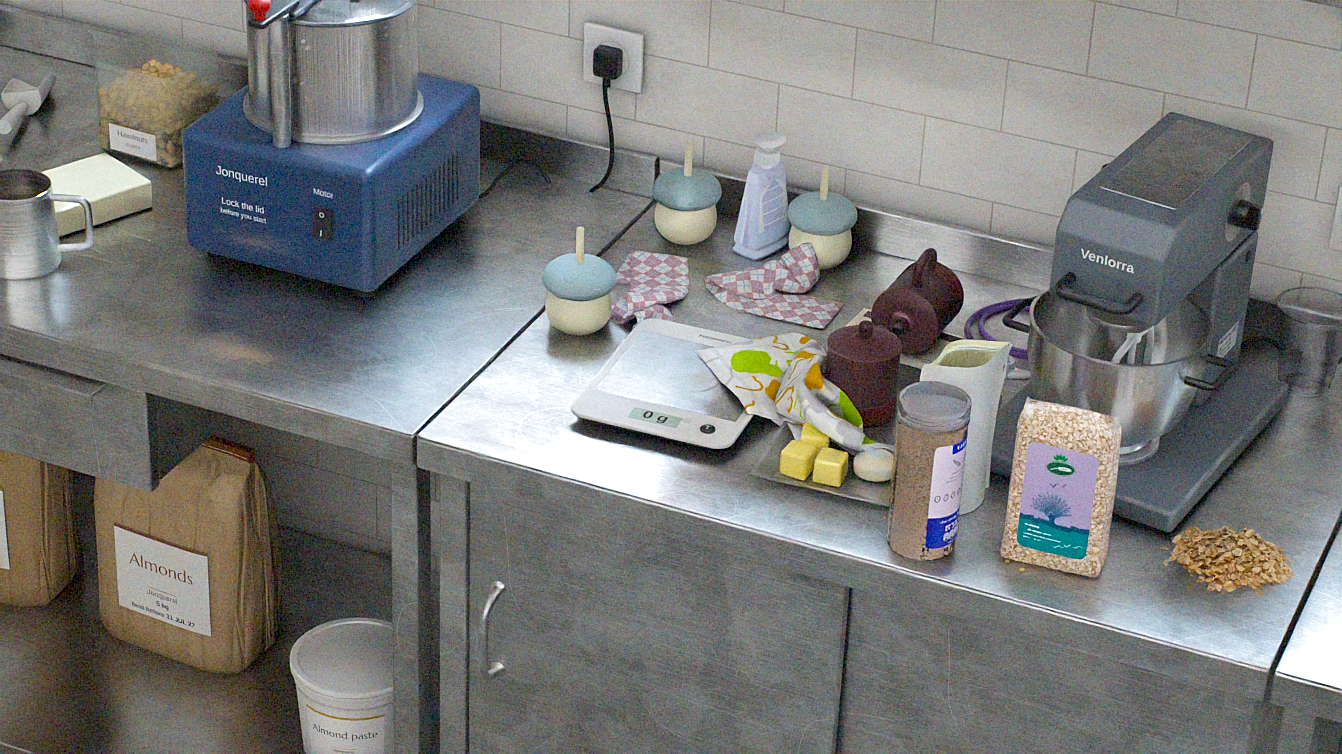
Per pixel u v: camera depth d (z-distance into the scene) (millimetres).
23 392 3512
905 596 3155
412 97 3614
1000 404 3431
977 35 3587
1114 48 3521
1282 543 3214
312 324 3541
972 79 3618
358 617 3953
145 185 3759
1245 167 3255
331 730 3849
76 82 4106
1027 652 3197
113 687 4039
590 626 3407
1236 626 3072
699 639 3349
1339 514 3272
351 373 3444
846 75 3687
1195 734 3158
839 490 3261
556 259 3530
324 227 3545
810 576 3241
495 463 3301
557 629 3430
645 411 3359
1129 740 3197
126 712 3991
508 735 3543
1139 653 3066
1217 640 3048
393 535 3460
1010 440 3312
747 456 3322
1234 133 3324
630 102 3837
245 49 4053
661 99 3816
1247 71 3465
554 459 3299
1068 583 3128
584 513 3284
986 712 3259
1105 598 3106
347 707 3821
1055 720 3225
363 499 4359
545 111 3898
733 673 3352
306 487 4394
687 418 3351
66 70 4139
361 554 4349
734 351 3473
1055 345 3192
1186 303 3297
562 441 3333
